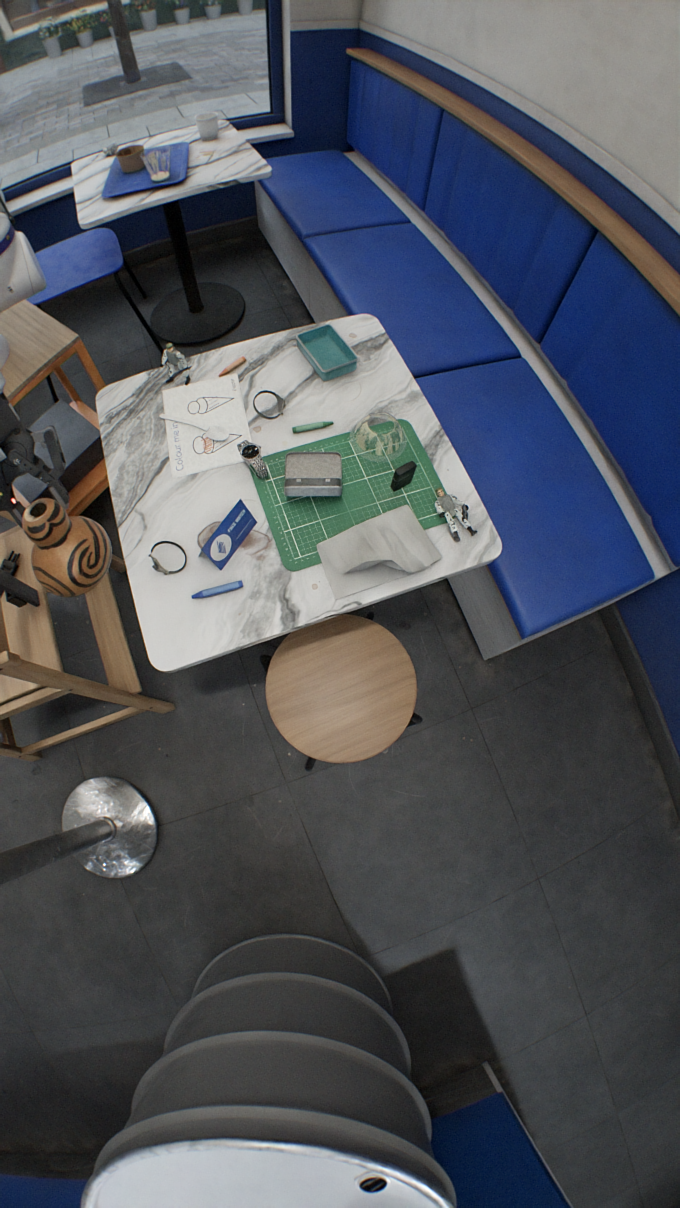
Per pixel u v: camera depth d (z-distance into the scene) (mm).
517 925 1269
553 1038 1153
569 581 1064
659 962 1221
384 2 887
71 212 1512
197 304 1756
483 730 1430
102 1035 1108
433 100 970
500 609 1176
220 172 1087
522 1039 1155
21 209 1355
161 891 1264
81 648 1446
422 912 1279
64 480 1367
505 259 1147
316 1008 847
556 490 1125
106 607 1206
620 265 811
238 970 1041
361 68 1151
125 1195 375
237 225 1928
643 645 1371
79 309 1844
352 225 1395
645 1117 1022
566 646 1508
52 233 1563
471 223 1194
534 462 1142
